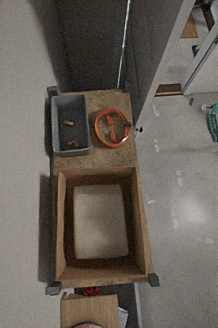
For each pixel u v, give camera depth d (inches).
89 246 30.74
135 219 32.88
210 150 109.29
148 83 46.58
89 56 87.35
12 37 24.90
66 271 30.35
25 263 23.78
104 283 33.08
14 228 21.47
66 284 33.06
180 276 90.84
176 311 86.76
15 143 23.41
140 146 110.16
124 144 40.59
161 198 101.51
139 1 52.23
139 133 112.55
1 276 18.04
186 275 90.95
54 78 51.93
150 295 88.62
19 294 21.51
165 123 114.39
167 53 35.80
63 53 74.34
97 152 40.09
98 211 33.10
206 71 102.60
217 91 120.77
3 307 17.99
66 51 83.84
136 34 59.66
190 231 96.67
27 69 29.96
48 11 50.38
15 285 20.71
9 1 24.77
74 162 39.47
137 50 59.15
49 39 49.00
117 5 66.46
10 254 20.10
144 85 50.45
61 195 31.92
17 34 26.76
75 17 70.10
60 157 39.80
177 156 108.31
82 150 35.91
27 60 30.28
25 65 29.16
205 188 102.97
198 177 104.74
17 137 24.15
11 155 22.06
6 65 22.48
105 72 97.70
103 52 85.82
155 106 117.80
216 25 84.46
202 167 106.38
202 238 95.69
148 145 110.32
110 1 65.80
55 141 36.81
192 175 105.08
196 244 94.89
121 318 53.18
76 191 34.86
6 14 23.54
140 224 28.89
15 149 23.28
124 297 56.94
